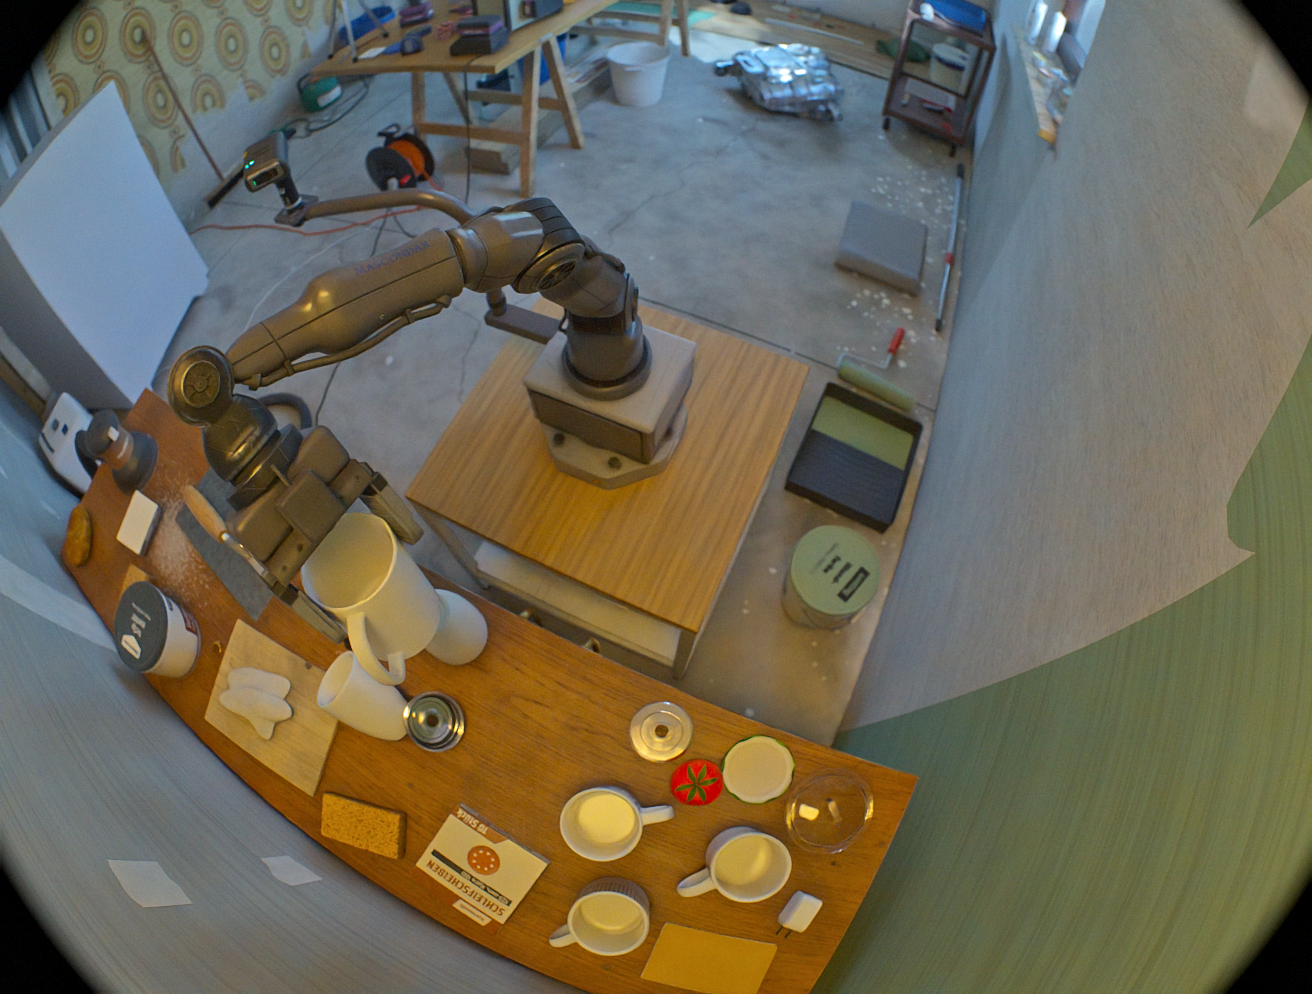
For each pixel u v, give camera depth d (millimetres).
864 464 1653
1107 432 610
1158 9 389
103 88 872
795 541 1581
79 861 180
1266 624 231
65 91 955
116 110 1012
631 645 1335
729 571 1410
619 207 2109
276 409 1742
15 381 1499
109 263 1319
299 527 325
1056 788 429
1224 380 357
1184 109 403
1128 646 421
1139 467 507
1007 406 1070
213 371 290
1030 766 499
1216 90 302
